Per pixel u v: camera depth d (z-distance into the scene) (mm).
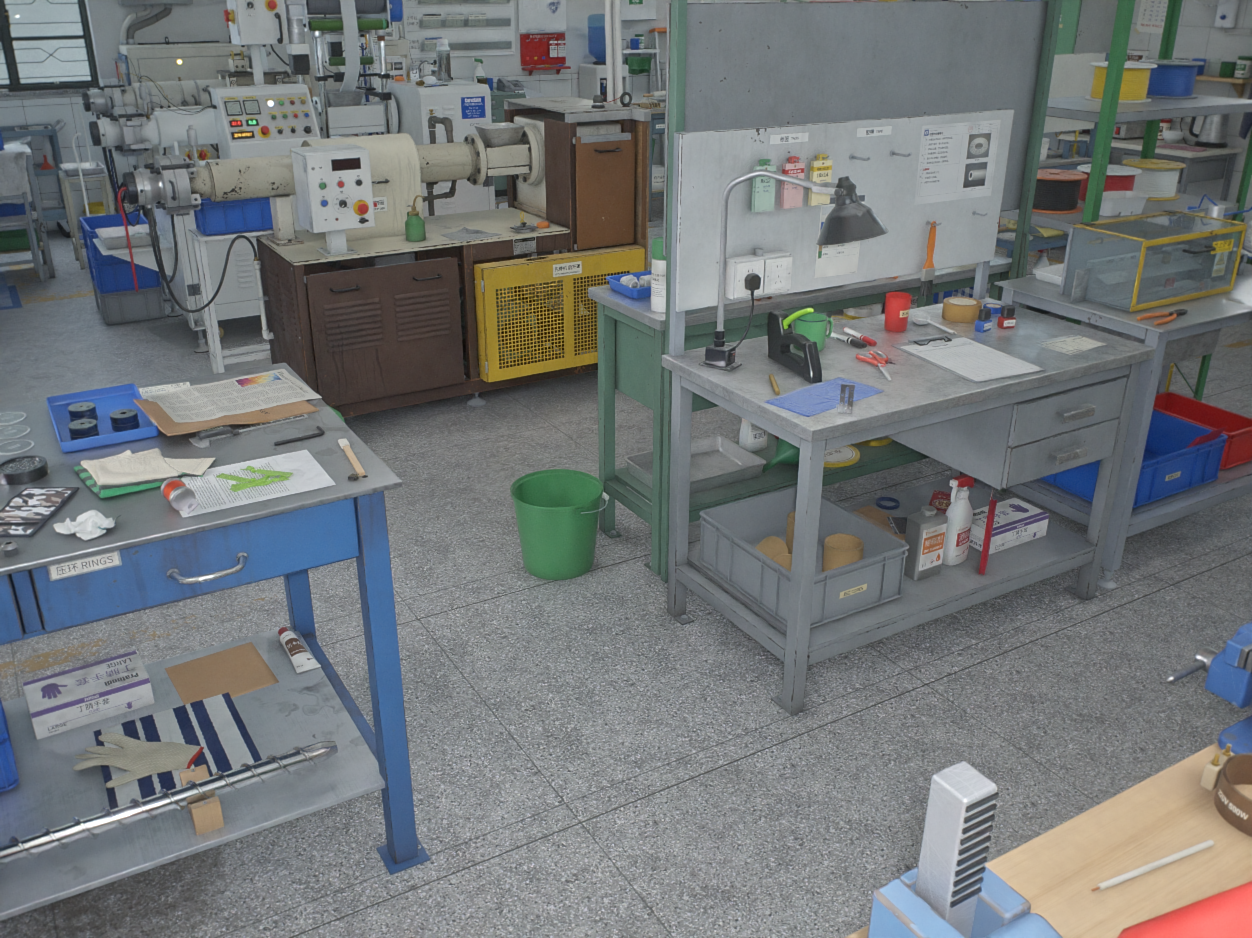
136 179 3962
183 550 1791
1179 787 1188
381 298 4220
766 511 3107
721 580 2951
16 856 1916
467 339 4508
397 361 4344
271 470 1937
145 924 2101
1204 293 3210
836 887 2193
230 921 2109
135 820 2009
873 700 2763
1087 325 3939
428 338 4377
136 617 3115
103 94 6649
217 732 2309
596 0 9395
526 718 2695
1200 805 1162
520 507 3242
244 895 2170
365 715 2704
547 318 4986
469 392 4585
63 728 2309
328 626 3075
